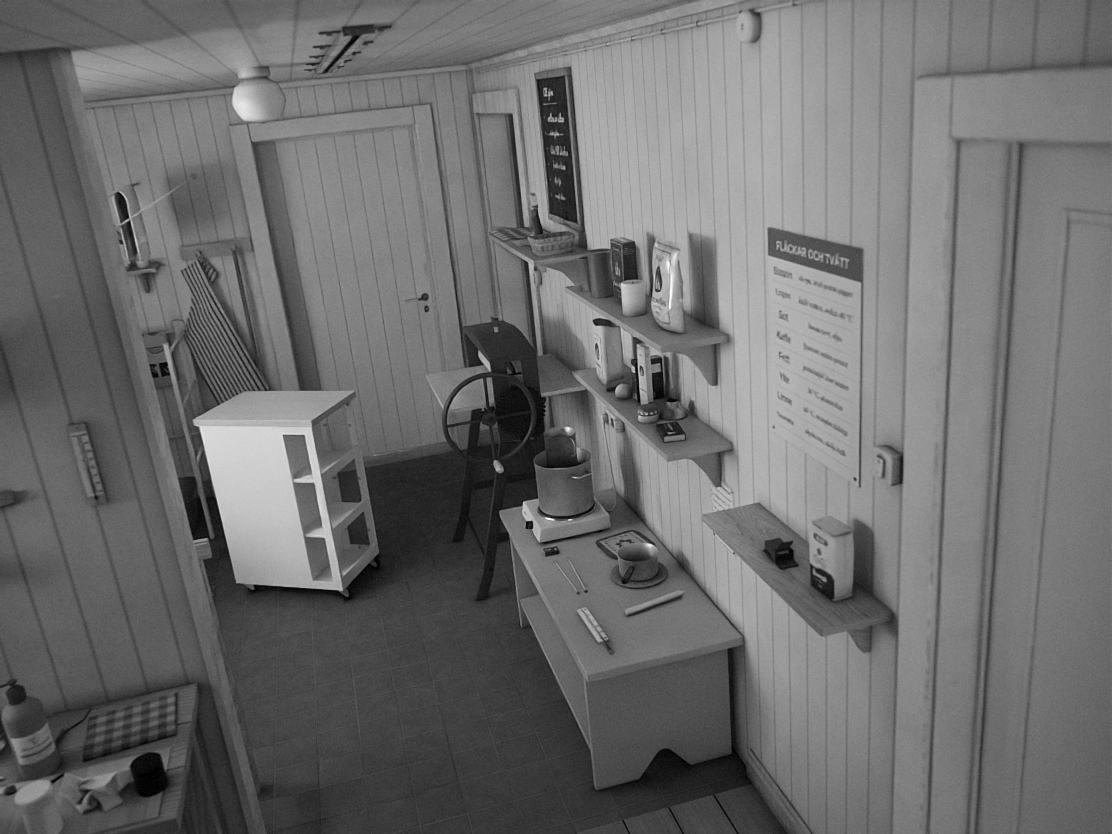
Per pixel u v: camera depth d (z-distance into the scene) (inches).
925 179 63.67
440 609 163.87
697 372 111.94
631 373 121.75
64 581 87.45
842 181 74.91
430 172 214.01
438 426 240.14
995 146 61.55
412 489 215.81
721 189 96.69
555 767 122.92
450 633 156.21
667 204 111.74
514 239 165.06
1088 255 57.76
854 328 76.72
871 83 68.97
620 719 115.75
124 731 87.03
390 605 166.93
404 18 81.47
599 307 119.62
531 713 134.05
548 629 144.19
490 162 215.22
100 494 85.50
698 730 119.37
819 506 88.27
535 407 155.08
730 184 94.47
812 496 89.27
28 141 76.06
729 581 113.85
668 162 109.15
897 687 78.85
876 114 69.04
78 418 83.43
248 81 133.85
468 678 143.64
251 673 150.94
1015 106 54.66
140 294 206.98
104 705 91.48
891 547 77.44
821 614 79.69
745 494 104.54
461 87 210.98
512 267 223.86
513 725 131.92
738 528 96.06
